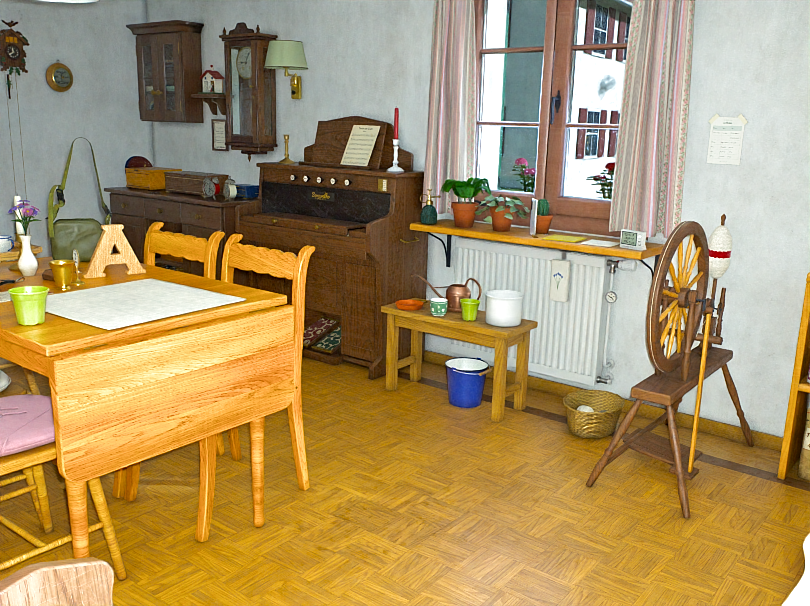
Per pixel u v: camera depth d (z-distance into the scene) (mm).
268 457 2999
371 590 2166
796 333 3080
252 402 2261
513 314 3369
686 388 2746
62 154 4995
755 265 3133
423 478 2857
